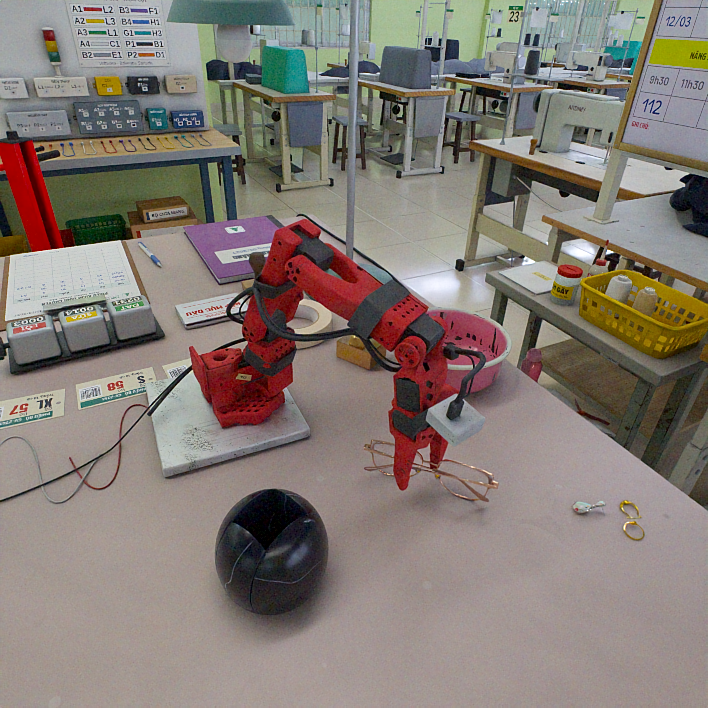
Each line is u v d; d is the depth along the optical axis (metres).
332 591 0.465
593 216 1.761
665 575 0.487
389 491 0.564
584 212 1.822
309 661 0.414
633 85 1.515
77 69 2.484
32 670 0.403
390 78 4.974
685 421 1.705
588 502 0.558
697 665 0.419
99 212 3.065
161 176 3.123
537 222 4.007
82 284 0.954
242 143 6.105
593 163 2.452
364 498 0.555
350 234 0.916
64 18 2.370
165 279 0.989
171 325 0.846
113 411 0.663
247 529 0.460
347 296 0.477
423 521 0.531
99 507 0.536
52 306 0.862
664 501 0.562
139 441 0.618
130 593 0.458
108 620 0.437
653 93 1.475
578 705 0.392
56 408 0.664
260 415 0.624
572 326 1.422
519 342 2.515
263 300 0.513
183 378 0.702
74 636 0.426
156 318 0.864
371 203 4.299
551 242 1.812
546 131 2.641
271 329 0.487
